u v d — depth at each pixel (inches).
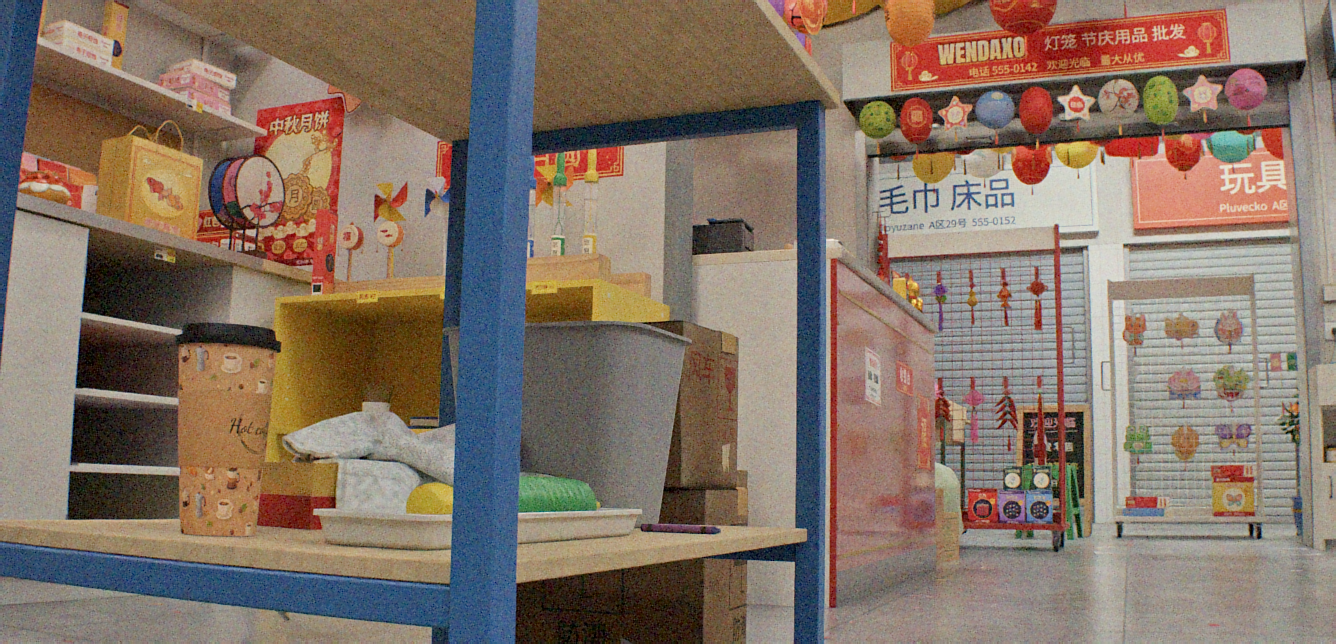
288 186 139.59
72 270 94.87
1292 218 229.65
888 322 139.30
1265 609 106.29
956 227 409.41
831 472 113.82
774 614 105.67
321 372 122.27
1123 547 224.05
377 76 53.45
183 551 30.65
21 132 36.52
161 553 30.96
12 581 90.04
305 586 28.38
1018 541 251.17
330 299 113.89
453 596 26.44
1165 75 237.78
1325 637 84.88
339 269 134.84
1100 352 387.28
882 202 421.43
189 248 107.12
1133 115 239.43
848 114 265.64
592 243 108.49
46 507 91.27
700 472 60.72
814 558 52.55
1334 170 222.37
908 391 150.65
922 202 415.54
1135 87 239.99
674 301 117.34
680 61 50.98
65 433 93.52
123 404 109.55
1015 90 250.28
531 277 109.47
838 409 114.98
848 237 261.65
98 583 31.28
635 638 58.63
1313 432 212.65
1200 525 350.13
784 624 98.07
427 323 128.33
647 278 115.64
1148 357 384.35
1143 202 384.77
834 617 103.66
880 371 134.40
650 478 50.89
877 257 267.32
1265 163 370.21
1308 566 162.69
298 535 35.86
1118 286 280.60
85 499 118.64
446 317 62.19
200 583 29.76
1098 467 382.33
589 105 57.31
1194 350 378.20
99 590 98.49
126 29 129.75
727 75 52.62
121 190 104.66
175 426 114.66
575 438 48.41
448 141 63.85
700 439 60.98
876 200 268.88
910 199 417.44
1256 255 374.15
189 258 111.06
